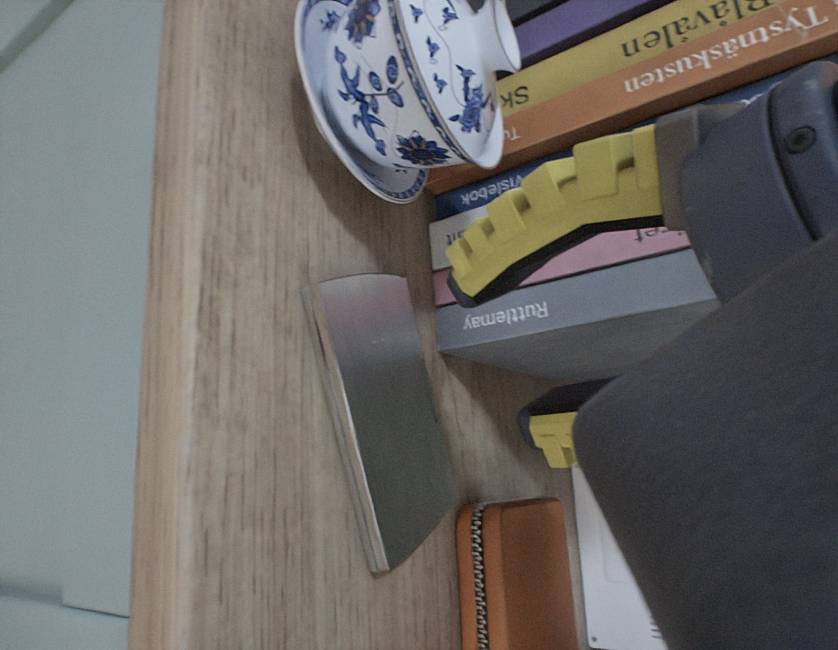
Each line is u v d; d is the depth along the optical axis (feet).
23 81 0.928
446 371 0.823
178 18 0.531
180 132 0.490
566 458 0.479
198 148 0.478
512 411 1.041
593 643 1.181
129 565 0.485
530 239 0.428
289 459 0.501
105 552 0.509
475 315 0.783
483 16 0.542
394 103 0.539
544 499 0.910
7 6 0.980
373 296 0.635
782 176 0.247
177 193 0.474
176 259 0.457
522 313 0.744
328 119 0.631
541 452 1.150
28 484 0.664
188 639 0.381
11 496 0.684
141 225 0.575
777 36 0.621
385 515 0.573
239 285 0.488
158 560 0.402
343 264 0.638
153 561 0.405
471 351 0.824
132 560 0.421
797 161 0.242
